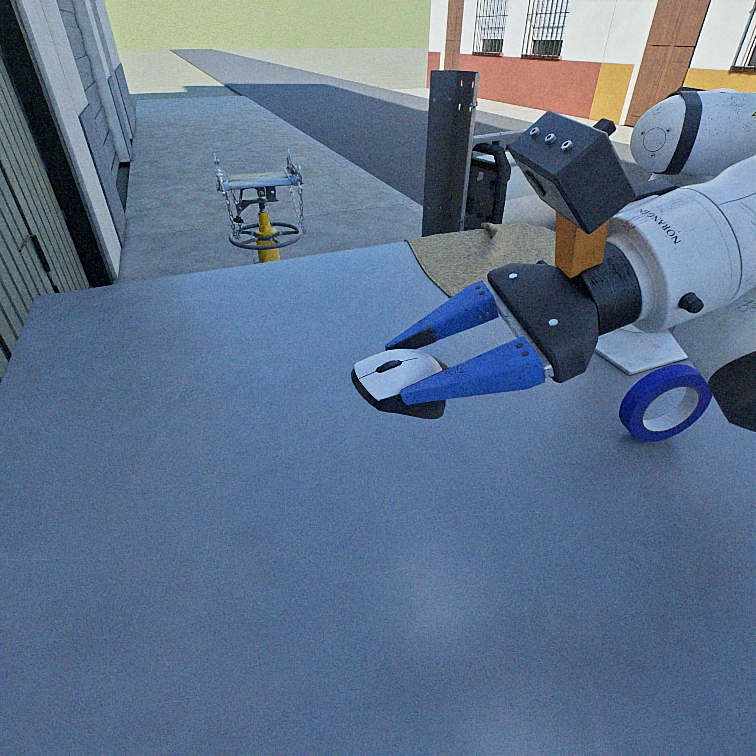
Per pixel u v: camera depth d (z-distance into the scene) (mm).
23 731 396
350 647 449
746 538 544
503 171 2076
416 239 1321
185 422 710
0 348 1493
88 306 1013
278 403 745
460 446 667
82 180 2687
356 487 607
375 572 512
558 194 264
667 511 575
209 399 754
